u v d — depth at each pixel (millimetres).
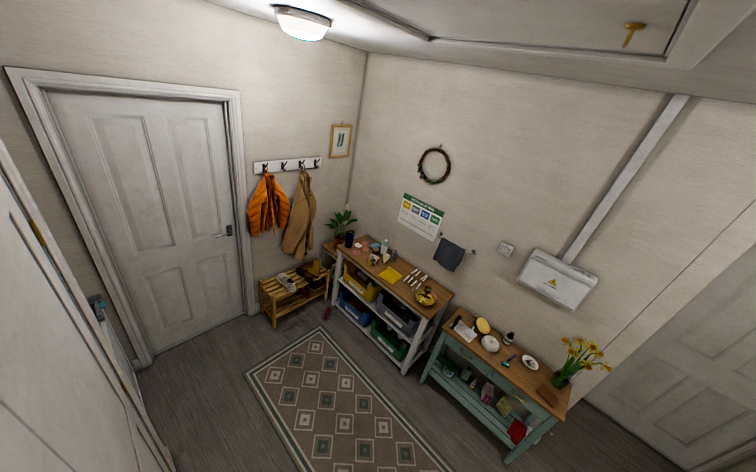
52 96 1173
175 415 1817
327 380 2203
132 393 1104
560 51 796
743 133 1057
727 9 353
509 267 1848
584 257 1531
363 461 1783
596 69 992
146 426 1225
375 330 2514
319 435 1864
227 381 2062
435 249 2243
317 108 2090
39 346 474
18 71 1038
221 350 2263
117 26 1174
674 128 1175
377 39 1400
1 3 957
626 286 1435
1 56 1005
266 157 1971
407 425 2021
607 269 1472
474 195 1885
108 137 1363
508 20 646
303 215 2282
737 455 1863
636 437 2269
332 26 1287
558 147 1479
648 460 2125
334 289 2786
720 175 1123
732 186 1109
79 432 484
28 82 1066
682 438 2065
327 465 1731
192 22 1342
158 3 1229
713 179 1138
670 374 2013
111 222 1533
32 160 1176
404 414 2089
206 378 2053
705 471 2007
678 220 1240
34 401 374
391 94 2139
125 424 898
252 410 1925
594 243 1482
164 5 1246
